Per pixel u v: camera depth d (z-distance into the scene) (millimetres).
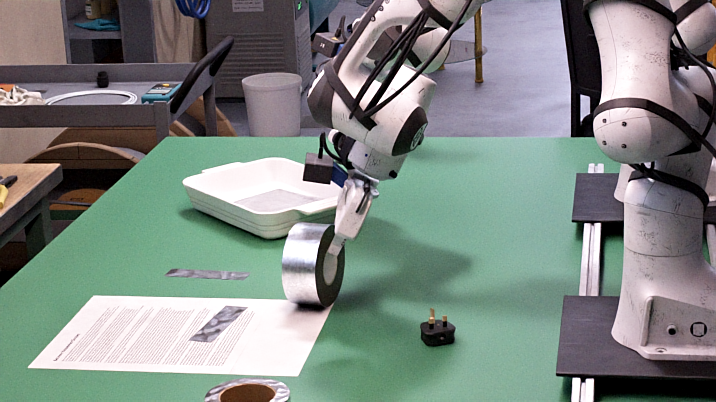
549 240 2659
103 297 2486
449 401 2040
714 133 2042
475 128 6470
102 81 3980
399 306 2386
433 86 2306
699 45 2569
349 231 2296
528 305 2365
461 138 3349
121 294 2496
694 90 2007
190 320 2369
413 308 2375
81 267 2635
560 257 2571
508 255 2593
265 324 2338
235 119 6819
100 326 2362
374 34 2192
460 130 6449
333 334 2287
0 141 4611
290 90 6332
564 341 2130
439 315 2342
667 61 1975
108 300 2471
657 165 2074
